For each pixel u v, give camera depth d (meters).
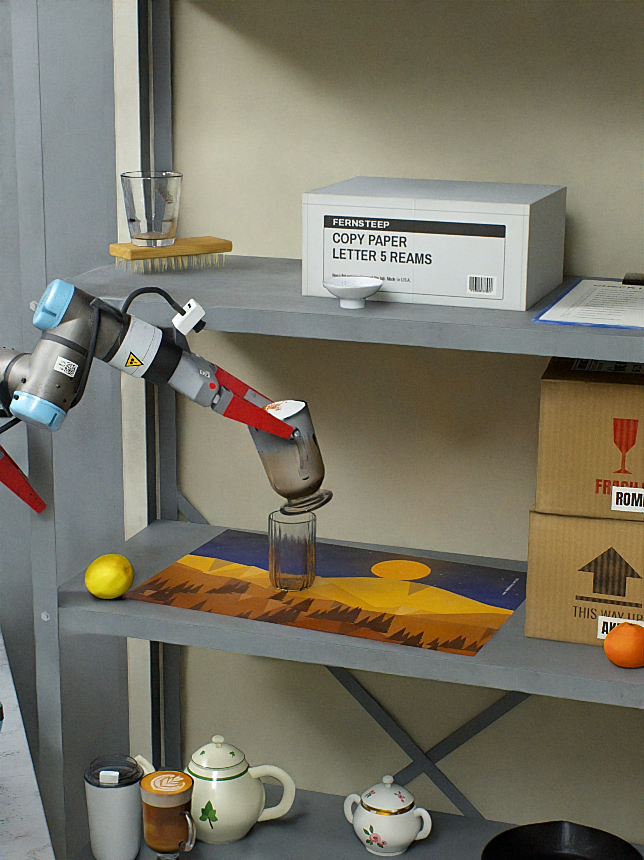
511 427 2.371
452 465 2.413
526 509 2.393
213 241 2.297
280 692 2.596
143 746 2.686
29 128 2.047
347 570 2.351
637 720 2.417
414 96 2.300
